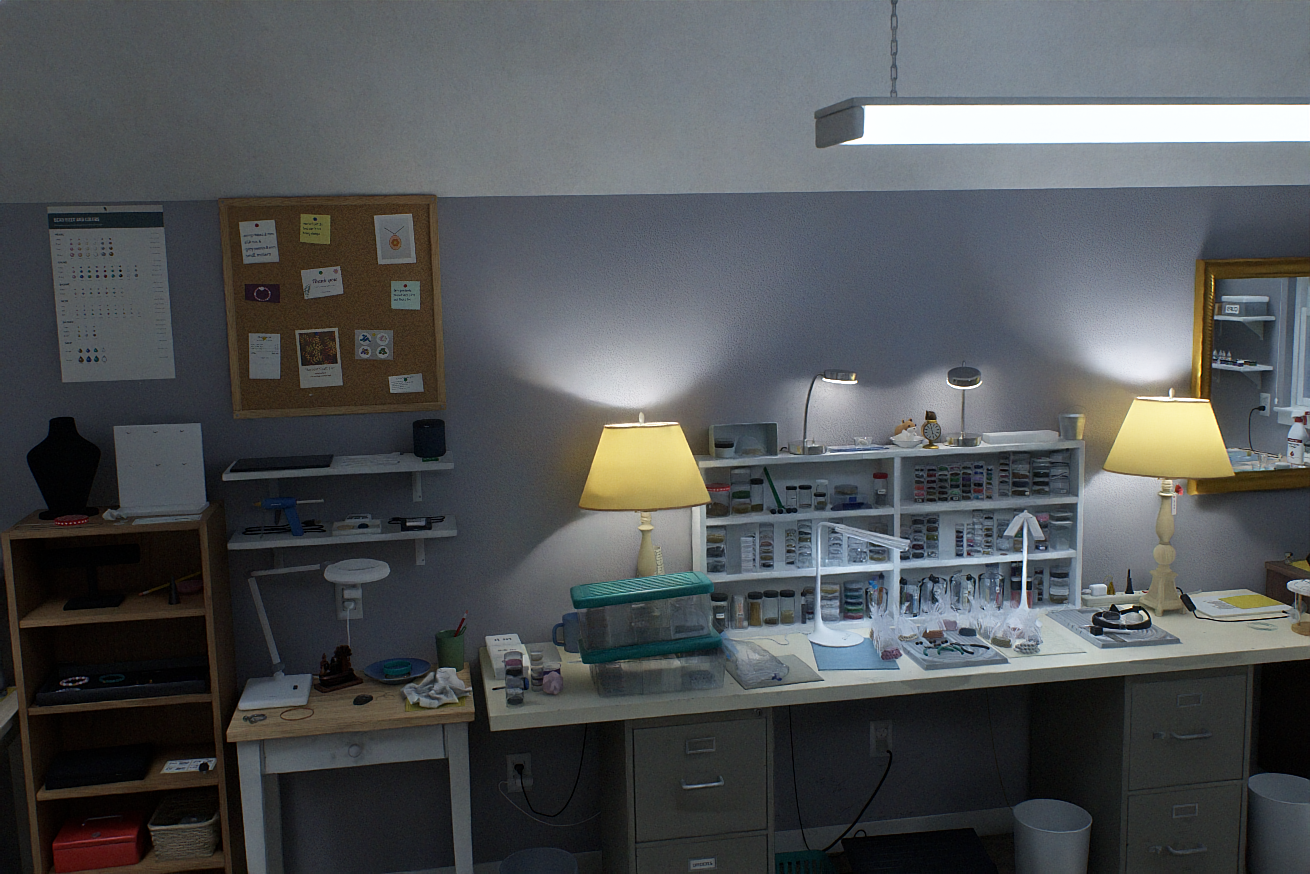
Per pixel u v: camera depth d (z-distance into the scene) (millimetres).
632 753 3137
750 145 3416
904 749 3880
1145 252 3798
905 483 3740
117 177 3197
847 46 3199
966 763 3925
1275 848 3602
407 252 3394
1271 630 3562
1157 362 3856
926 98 2082
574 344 3523
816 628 3559
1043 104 2120
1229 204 3827
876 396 3706
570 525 3592
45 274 3250
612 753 3369
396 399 3444
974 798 3947
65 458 3173
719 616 3591
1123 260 3789
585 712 3079
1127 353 3833
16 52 2877
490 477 3532
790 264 3604
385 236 3380
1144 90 3462
